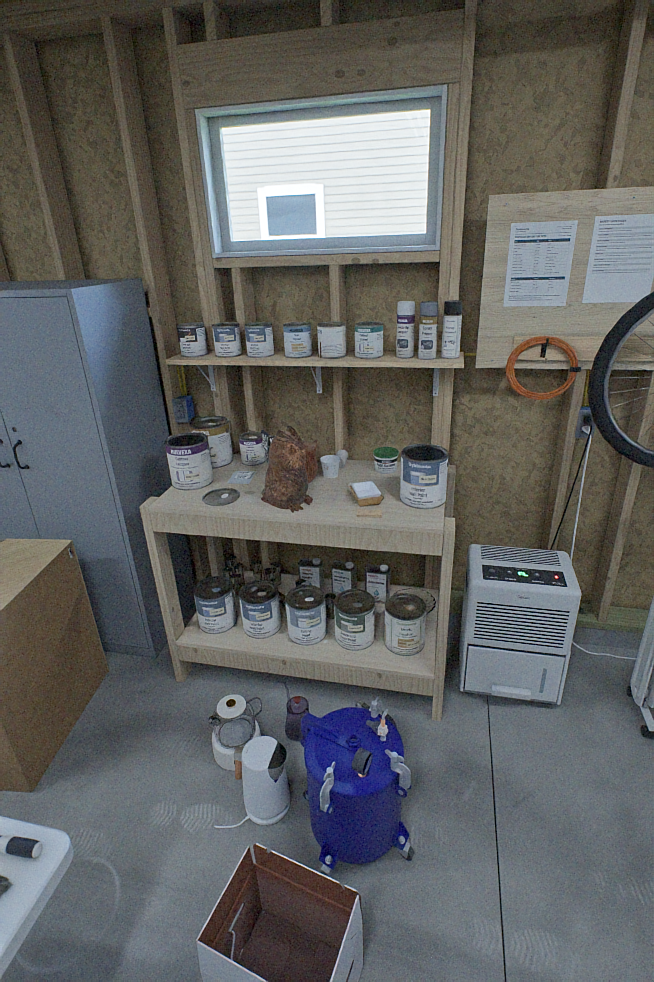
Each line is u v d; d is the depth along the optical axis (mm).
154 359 2359
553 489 2296
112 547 2284
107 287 2010
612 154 1713
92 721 2215
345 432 2384
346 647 2202
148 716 2227
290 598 2239
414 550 1837
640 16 1563
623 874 1621
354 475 2205
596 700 2216
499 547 2194
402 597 2217
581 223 1799
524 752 2009
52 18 1897
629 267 1822
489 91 1825
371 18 1812
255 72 1832
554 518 2280
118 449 2137
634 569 2449
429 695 2103
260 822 1788
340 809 1523
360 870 1658
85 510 2229
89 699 2309
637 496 2303
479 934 1496
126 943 1508
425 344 1943
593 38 1710
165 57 1993
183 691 2344
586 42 1718
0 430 2148
